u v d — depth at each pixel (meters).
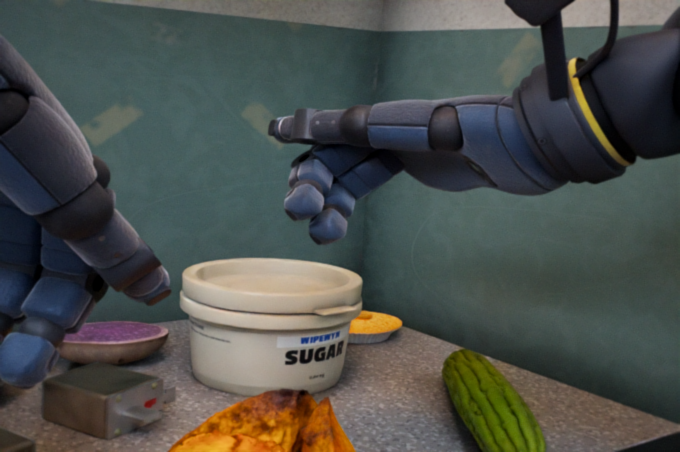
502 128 0.384
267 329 0.549
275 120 0.448
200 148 0.722
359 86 0.803
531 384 0.625
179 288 0.737
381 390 0.595
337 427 0.354
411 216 0.789
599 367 0.643
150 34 0.676
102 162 0.292
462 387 0.531
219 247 0.752
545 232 0.673
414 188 0.783
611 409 0.583
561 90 0.359
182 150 0.712
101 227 0.265
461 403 0.518
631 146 0.365
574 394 0.609
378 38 0.805
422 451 0.498
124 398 0.494
